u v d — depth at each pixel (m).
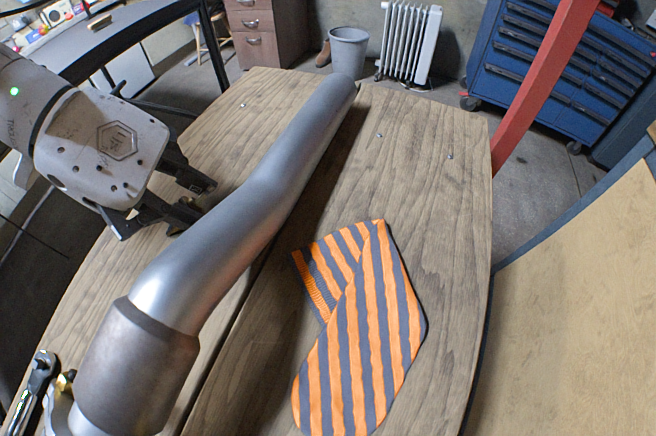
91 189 0.149
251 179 0.225
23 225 1.164
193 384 0.177
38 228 1.150
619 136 1.036
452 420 0.156
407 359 0.187
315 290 0.223
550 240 0.553
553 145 1.453
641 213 0.262
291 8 1.586
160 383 0.105
